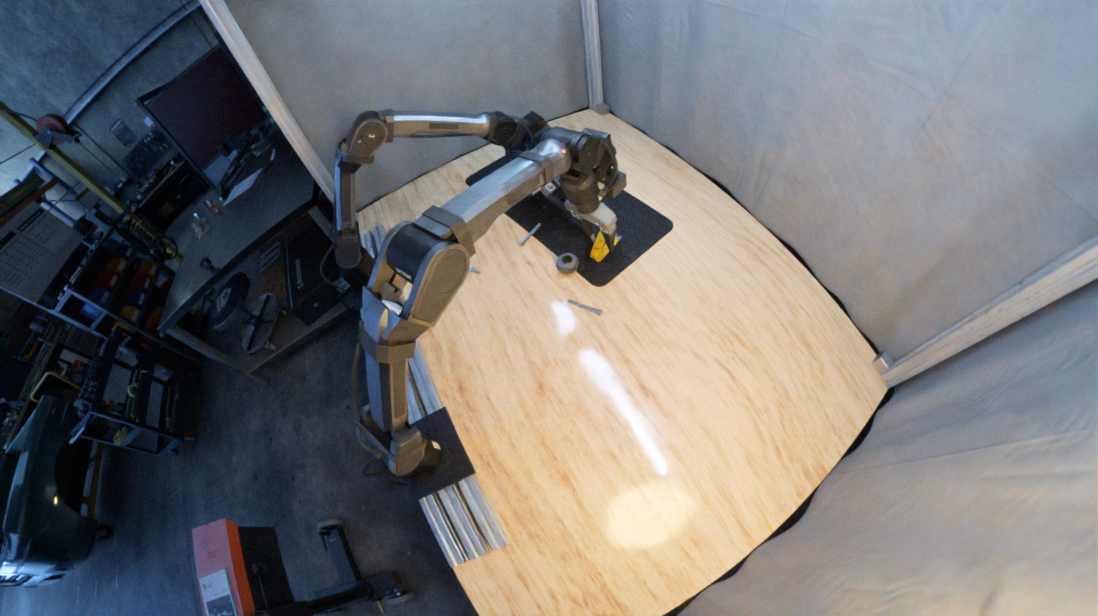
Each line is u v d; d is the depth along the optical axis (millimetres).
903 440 295
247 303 2058
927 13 145
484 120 581
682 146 865
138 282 1389
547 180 406
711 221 756
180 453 1429
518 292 724
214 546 551
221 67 1807
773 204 666
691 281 679
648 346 623
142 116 2726
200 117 2013
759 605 256
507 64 842
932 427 251
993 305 209
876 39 230
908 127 264
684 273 692
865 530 233
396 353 327
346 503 1239
